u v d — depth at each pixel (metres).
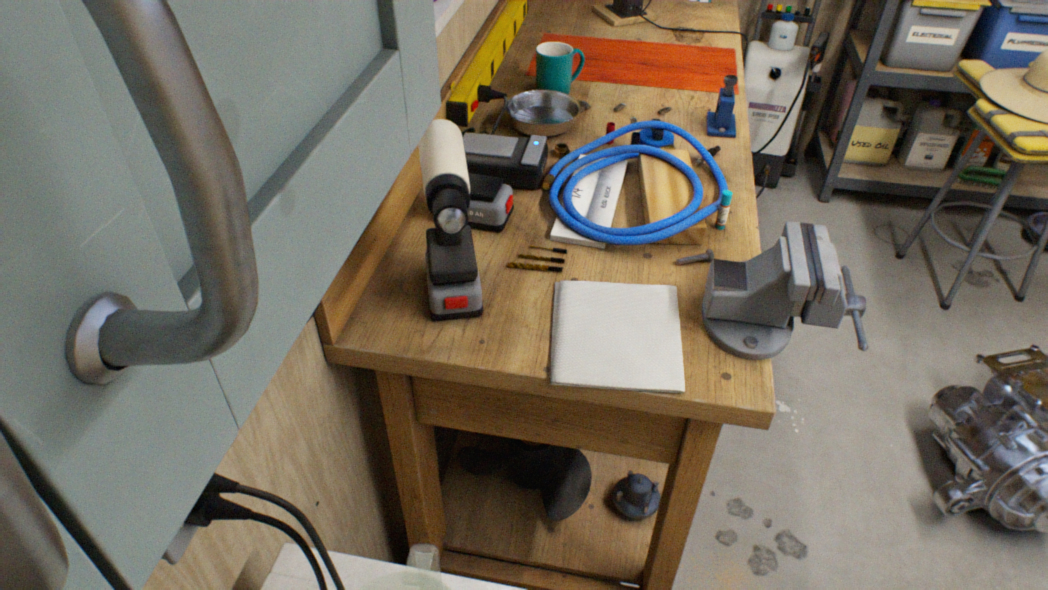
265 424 0.833
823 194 2.803
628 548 1.434
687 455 1.006
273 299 0.235
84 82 0.144
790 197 2.853
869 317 2.319
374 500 1.282
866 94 2.684
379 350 0.948
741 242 1.133
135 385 0.172
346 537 1.161
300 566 0.770
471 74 1.419
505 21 1.639
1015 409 1.705
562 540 1.447
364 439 1.185
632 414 1.002
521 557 1.418
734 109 1.483
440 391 1.053
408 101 0.340
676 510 1.099
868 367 2.150
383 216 1.076
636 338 0.957
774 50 2.674
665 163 1.244
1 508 0.083
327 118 0.269
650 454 1.053
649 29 1.818
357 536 1.215
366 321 0.990
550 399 1.016
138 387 0.173
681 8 1.935
